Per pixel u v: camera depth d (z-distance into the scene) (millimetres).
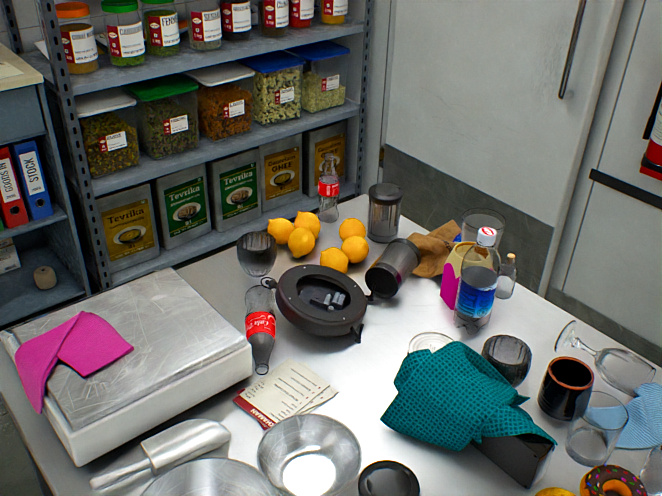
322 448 1025
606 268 2398
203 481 935
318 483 979
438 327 1285
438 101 2646
